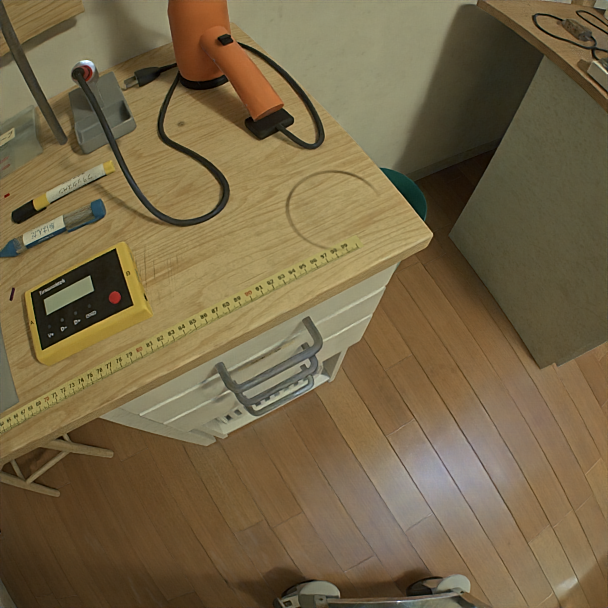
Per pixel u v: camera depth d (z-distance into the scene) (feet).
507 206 3.025
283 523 3.002
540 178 2.539
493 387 3.454
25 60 0.934
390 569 2.840
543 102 2.135
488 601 2.655
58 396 0.990
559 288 2.864
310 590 2.353
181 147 1.297
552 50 1.767
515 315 3.577
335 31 2.042
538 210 2.717
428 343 3.607
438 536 2.948
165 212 1.217
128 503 2.998
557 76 1.900
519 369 3.517
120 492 3.031
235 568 2.829
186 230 1.193
